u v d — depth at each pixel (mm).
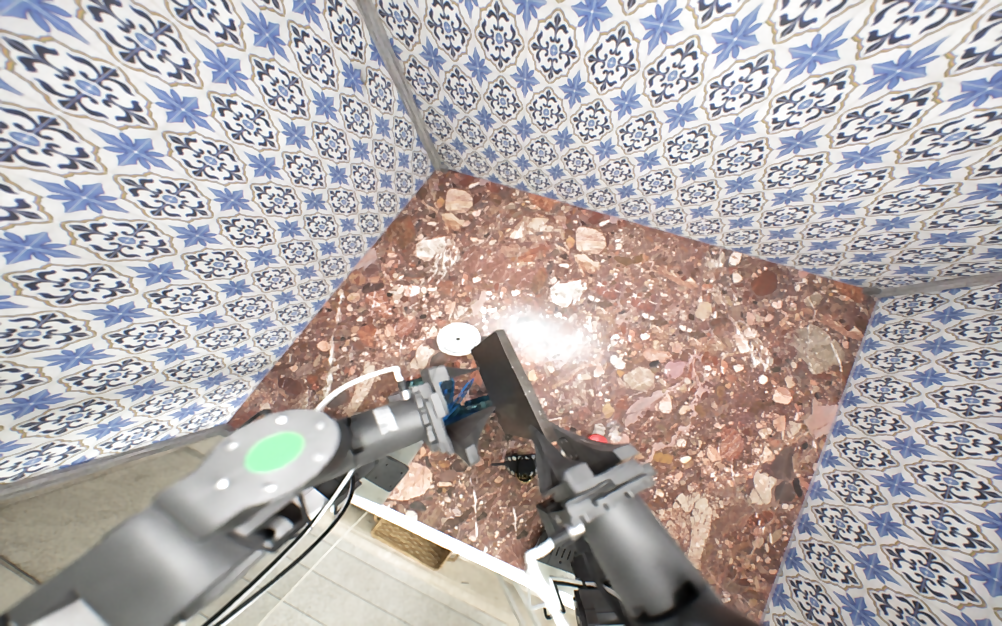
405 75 442
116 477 951
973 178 304
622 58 311
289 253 458
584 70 338
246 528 127
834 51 247
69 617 117
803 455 489
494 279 598
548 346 557
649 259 594
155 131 263
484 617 1011
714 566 454
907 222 383
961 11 204
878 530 380
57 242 250
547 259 604
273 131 345
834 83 268
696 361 537
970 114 256
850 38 236
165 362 386
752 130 337
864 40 234
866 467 426
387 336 576
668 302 568
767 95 297
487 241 621
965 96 246
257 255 414
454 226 635
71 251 260
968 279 437
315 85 357
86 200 251
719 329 550
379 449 192
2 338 253
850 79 261
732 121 335
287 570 247
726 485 482
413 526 490
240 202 357
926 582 325
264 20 285
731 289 569
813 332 541
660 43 286
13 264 236
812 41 246
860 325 540
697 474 489
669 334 552
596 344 553
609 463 189
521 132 473
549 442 230
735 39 262
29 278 247
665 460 496
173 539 128
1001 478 320
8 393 275
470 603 1037
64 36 202
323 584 921
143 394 384
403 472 485
